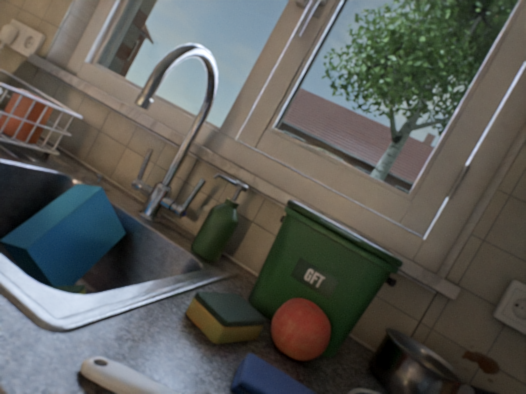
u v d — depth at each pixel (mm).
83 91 981
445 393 551
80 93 1011
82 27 1119
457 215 789
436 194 805
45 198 770
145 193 789
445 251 788
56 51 1085
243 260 831
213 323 431
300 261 580
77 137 998
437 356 655
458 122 808
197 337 421
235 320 438
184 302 491
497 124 786
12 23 1094
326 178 875
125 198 852
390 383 571
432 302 715
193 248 728
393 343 594
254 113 944
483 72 809
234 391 350
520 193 693
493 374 675
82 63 1119
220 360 400
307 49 922
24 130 770
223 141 960
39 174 734
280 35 946
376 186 842
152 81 591
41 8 1085
